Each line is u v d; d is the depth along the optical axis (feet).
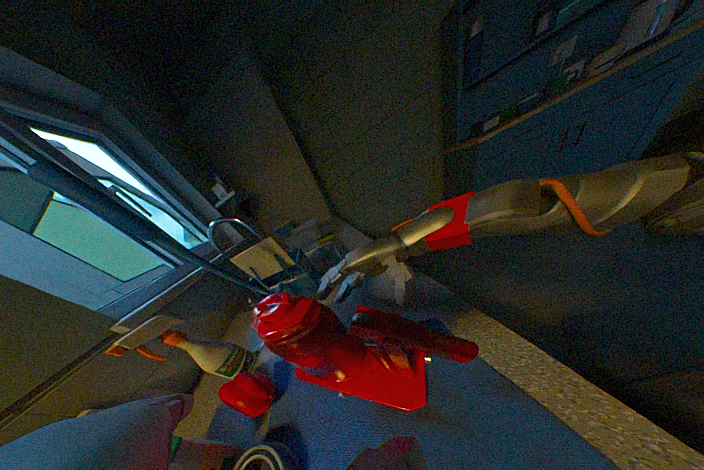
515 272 3.657
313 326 0.514
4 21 1.533
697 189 0.407
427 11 3.079
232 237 3.560
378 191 5.273
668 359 1.934
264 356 1.231
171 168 2.678
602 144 3.607
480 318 0.716
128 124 2.313
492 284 3.698
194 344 0.949
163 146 2.702
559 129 3.437
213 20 3.188
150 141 2.482
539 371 0.514
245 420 0.883
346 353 0.630
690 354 1.892
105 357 1.046
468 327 0.711
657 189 0.409
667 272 2.503
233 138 3.435
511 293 3.353
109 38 2.700
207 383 1.313
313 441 0.656
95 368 0.991
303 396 0.827
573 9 2.875
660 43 2.665
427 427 0.535
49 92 1.822
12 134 1.478
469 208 0.565
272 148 3.540
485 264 4.205
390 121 4.131
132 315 1.195
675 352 1.948
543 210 0.529
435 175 4.932
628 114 3.280
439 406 0.559
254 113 3.168
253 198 4.273
